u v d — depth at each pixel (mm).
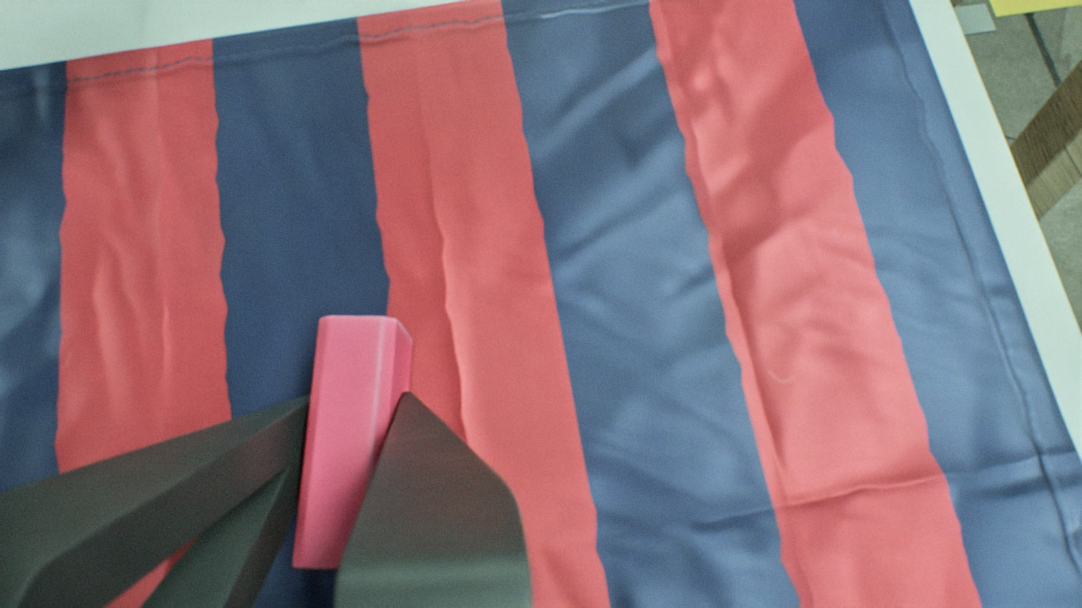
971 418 150
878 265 160
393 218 163
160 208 164
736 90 172
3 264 160
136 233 162
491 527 77
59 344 155
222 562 112
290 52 176
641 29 177
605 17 178
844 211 163
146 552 87
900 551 142
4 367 153
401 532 77
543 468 147
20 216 163
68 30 179
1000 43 1038
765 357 153
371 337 131
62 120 170
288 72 174
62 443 149
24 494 87
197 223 162
